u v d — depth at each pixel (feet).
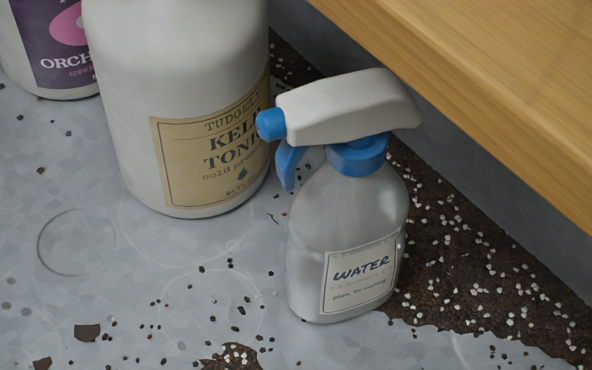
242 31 1.913
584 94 0.811
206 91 1.954
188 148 2.098
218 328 2.208
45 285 2.264
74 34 2.357
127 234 2.345
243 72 1.985
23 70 2.478
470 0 0.871
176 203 2.289
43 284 2.266
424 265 2.290
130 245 2.328
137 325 2.210
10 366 2.150
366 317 2.228
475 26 0.853
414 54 0.877
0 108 2.557
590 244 2.096
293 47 2.673
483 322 2.221
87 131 2.518
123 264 2.298
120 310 2.230
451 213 2.372
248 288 2.267
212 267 2.297
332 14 0.952
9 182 2.426
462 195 2.399
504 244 2.323
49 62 2.421
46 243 2.328
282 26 2.654
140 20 1.865
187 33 1.865
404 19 0.862
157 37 1.862
